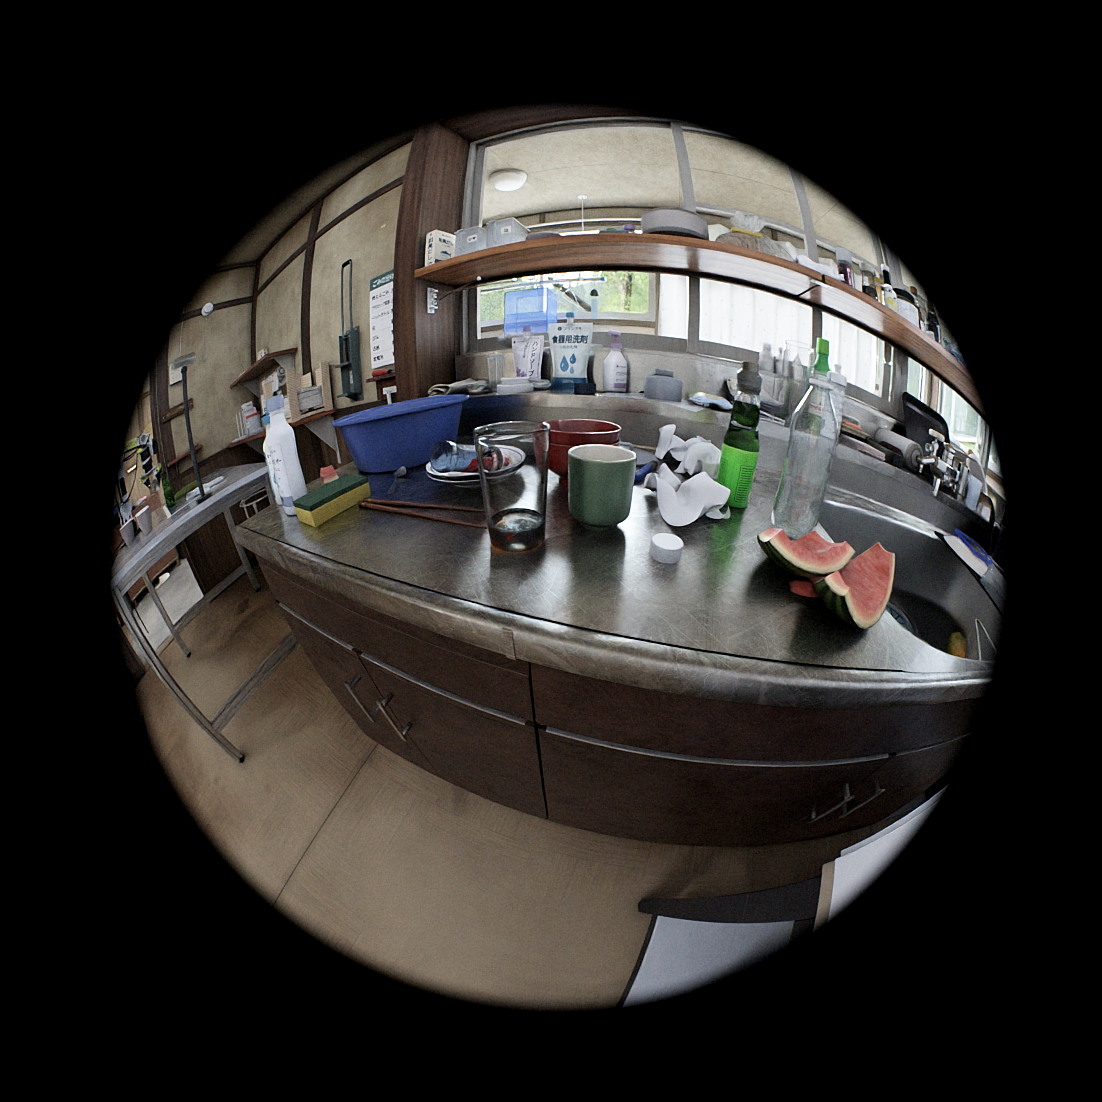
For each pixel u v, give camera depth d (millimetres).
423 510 412
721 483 427
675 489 429
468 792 785
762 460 614
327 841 521
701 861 560
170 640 943
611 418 685
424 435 560
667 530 363
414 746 631
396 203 633
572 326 785
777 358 688
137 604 1045
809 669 181
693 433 643
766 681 183
